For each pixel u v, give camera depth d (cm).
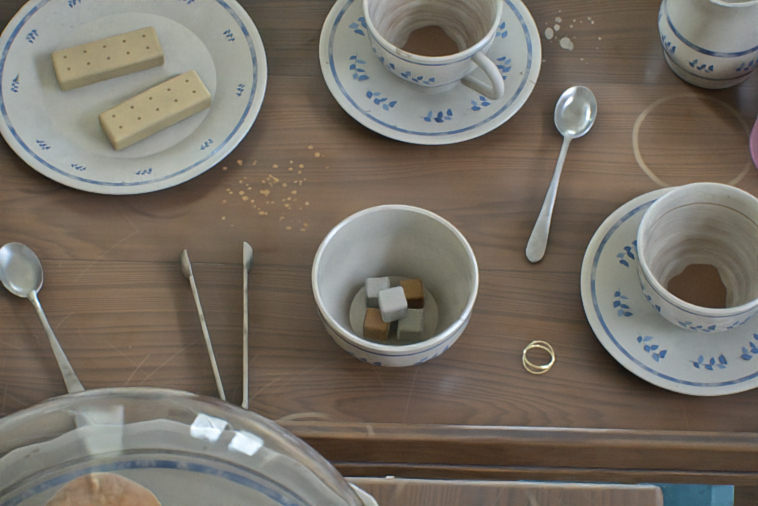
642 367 121.5
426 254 124.4
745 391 122.5
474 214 128.6
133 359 123.3
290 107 132.5
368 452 118.6
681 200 122.4
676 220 124.0
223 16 134.6
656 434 117.2
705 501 158.3
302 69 134.0
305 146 131.0
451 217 128.4
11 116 130.4
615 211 126.8
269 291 125.7
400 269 125.2
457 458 119.0
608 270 125.1
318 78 133.6
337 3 134.6
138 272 126.3
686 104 132.8
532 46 133.0
